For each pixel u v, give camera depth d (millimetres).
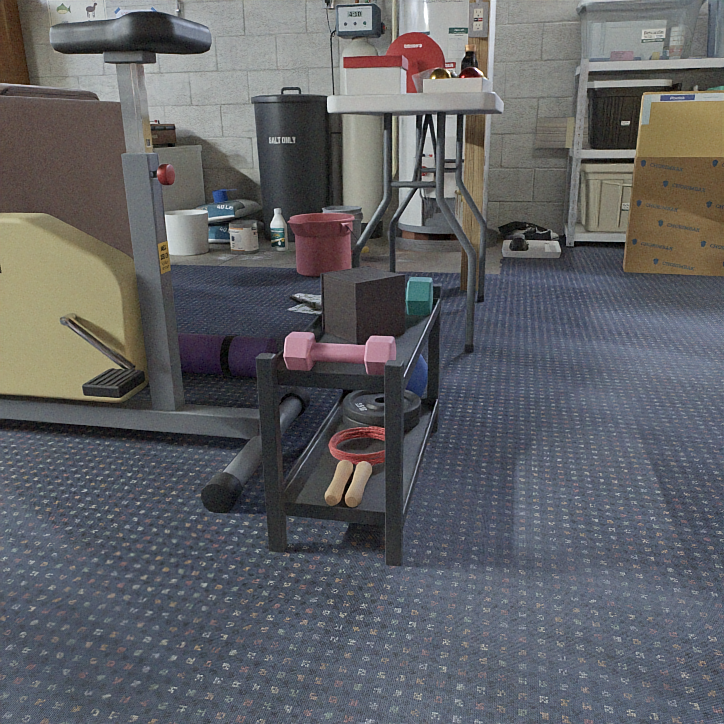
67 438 1555
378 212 2017
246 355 1868
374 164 4112
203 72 4410
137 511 1254
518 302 2671
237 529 1194
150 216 1329
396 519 1060
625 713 811
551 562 1092
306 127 3938
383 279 1201
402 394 1004
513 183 4224
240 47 4309
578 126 3618
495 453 1454
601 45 3597
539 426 1580
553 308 2577
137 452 1483
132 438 1550
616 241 3764
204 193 4665
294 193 4041
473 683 858
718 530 1170
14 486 1349
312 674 876
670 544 1133
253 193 4593
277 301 2741
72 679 874
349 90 1880
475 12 2492
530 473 1369
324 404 1723
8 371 1491
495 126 4142
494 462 1416
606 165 3660
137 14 1130
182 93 4479
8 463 1442
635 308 2560
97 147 2387
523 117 4093
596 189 3743
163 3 4325
